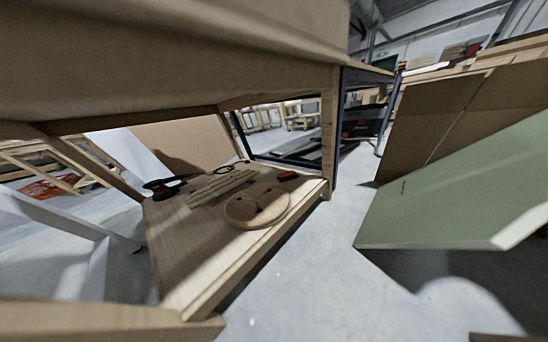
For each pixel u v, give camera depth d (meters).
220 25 0.155
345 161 1.330
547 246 0.466
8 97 0.099
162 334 0.251
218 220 0.551
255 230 0.473
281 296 0.454
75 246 0.825
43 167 3.218
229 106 0.867
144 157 1.009
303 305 0.425
